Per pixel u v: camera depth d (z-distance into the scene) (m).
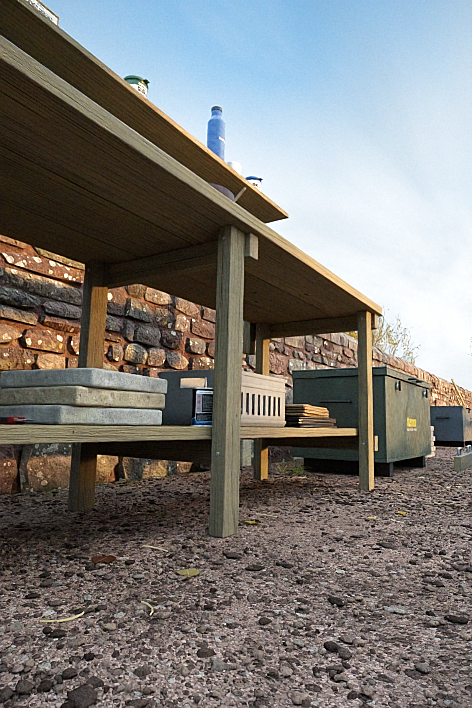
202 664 0.566
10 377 1.079
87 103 0.854
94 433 0.933
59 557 0.991
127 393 1.079
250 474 2.639
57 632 0.628
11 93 0.795
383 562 1.004
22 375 1.063
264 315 2.385
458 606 0.767
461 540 1.217
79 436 0.903
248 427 1.412
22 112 0.844
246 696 0.502
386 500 1.819
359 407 2.185
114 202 1.185
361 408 2.180
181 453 1.375
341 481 2.419
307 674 0.550
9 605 0.730
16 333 1.897
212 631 0.654
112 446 1.534
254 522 1.359
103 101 1.741
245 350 2.572
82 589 0.807
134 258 1.591
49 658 0.570
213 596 0.788
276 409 1.731
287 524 1.363
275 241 1.428
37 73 0.771
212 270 1.697
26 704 0.479
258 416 1.608
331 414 2.814
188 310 2.838
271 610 0.734
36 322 1.980
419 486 2.308
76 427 0.898
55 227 1.348
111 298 2.314
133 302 2.442
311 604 0.758
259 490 2.039
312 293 1.965
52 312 2.050
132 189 1.116
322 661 0.574
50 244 1.481
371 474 2.149
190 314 2.871
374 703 0.495
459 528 1.361
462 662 0.586
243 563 0.976
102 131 0.894
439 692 0.519
